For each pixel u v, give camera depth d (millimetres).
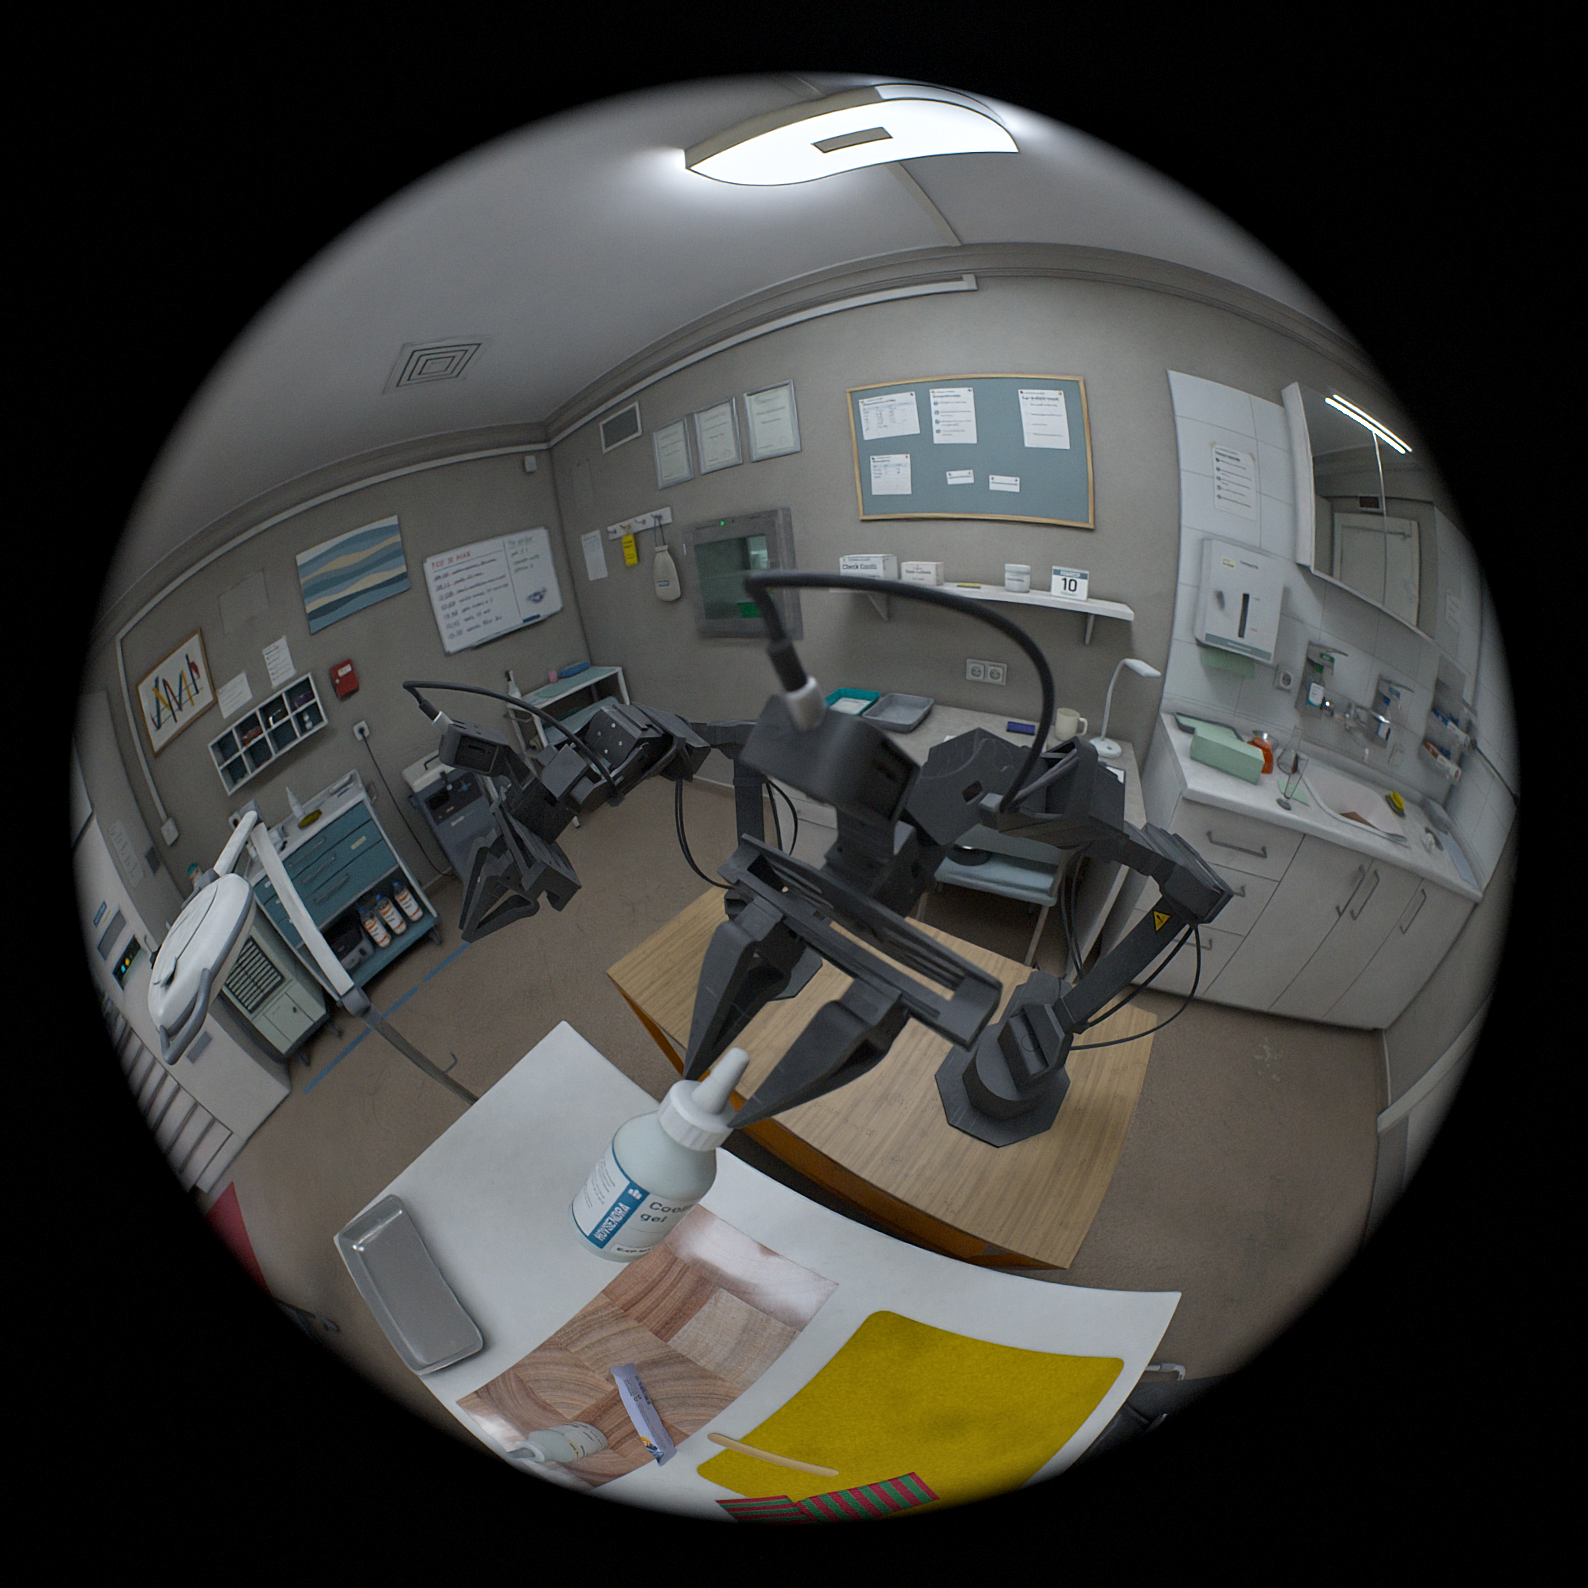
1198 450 660
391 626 1589
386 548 1394
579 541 2270
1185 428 643
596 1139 445
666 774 399
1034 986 622
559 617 2498
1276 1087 665
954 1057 588
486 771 259
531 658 2413
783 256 701
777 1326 236
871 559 1351
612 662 2676
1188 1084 868
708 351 1242
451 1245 250
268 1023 805
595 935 1813
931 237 534
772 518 1566
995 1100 471
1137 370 618
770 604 106
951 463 1155
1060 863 1028
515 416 1560
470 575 1891
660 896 2002
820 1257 313
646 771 356
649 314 978
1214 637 874
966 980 153
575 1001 1513
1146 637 1107
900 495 1311
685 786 2845
